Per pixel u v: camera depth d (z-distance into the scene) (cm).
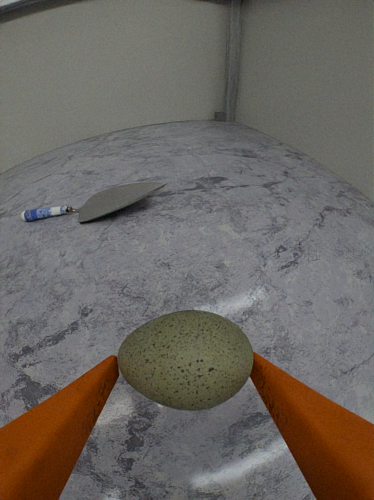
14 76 24.9
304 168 32.4
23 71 25.4
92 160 36.3
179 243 18.5
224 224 20.3
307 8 12.8
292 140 41.3
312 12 12.8
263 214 21.5
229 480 5.3
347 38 11.8
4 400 7.3
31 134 42.8
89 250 18.2
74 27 21.9
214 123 58.0
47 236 20.0
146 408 9.1
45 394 8.7
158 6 23.7
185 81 48.7
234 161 32.4
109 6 20.1
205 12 27.4
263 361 7.9
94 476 5.0
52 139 48.2
